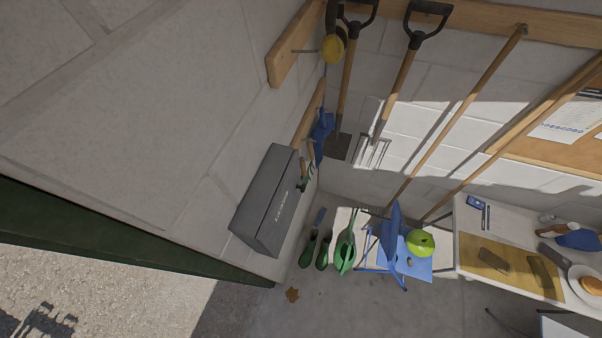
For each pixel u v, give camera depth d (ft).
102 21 0.609
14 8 0.459
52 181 0.603
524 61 2.620
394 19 2.690
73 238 0.918
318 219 6.862
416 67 3.087
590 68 2.411
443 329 5.590
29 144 0.533
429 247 4.805
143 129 0.808
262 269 3.163
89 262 6.457
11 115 0.504
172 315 5.771
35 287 6.125
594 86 2.563
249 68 1.387
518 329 5.583
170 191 1.020
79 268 6.373
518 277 4.040
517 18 2.265
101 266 6.398
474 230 4.503
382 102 3.759
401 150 4.606
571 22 2.162
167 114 0.890
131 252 1.216
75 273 6.305
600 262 4.177
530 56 2.561
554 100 2.793
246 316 5.752
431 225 6.979
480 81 2.671
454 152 4.177
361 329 5.598
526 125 3.222
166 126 0.901
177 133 0.967
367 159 5.249
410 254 5.154
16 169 0.535
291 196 2.327
